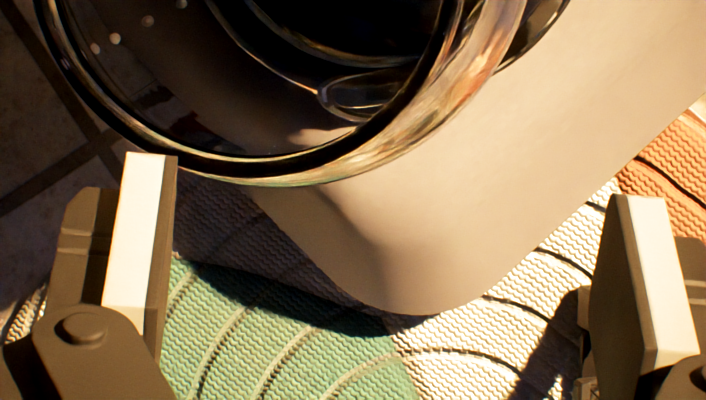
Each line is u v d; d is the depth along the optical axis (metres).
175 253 0.450
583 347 0.433
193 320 0.453
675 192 0.426
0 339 0.466
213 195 0.446
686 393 0.243
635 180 0.427
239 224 0.446
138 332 0.242
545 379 0.440
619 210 0.277
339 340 0.447
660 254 0.269
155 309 0.248
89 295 0.256
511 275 0.437
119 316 0.245
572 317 0.436
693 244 0.279
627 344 0.263
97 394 0.232
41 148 0.454
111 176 0.452
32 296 0.459
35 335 0.240
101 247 0.264
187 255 0.450
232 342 0.452
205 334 0.453
